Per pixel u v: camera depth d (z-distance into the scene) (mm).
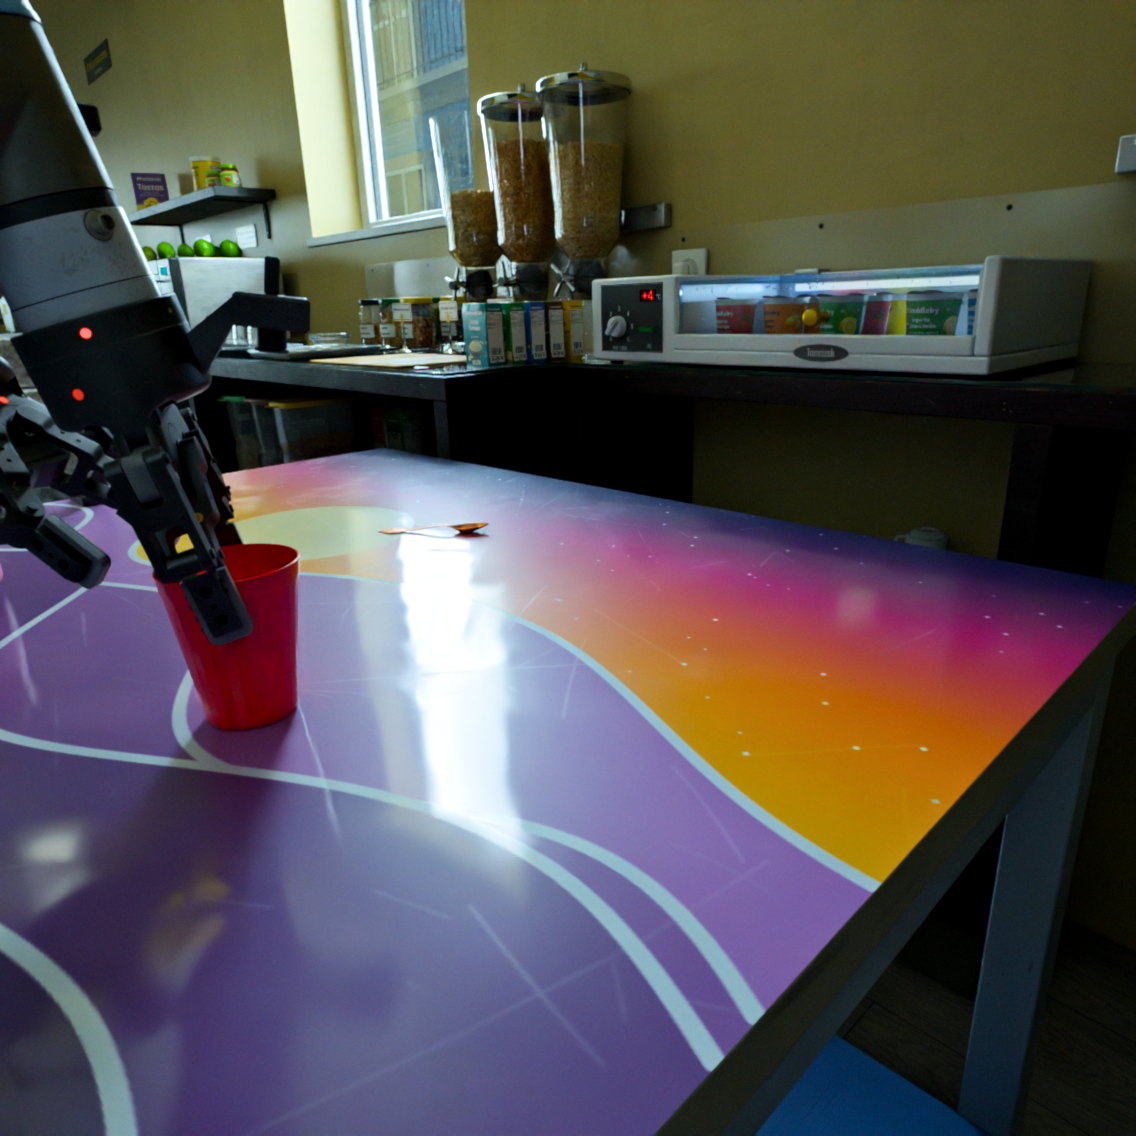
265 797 384
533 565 714
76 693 497
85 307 356
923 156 1223
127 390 367
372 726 447
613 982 274
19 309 358
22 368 1487
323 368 1574
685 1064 243
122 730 451
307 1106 234
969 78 1154
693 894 313
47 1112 235
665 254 1618
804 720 439
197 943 296
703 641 544
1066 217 1108
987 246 1188
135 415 371
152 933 302
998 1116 756
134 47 3354
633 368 1320
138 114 3496
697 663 511
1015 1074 733
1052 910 672
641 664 512
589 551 749
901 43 1208
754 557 716
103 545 820
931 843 352
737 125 1436
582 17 1630
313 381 1616
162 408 386
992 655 509
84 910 315
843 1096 806
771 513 1578
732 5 1390
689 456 1678
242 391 2238
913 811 359
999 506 1262
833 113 1307
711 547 749
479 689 486
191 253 2796
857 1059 844
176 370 380
